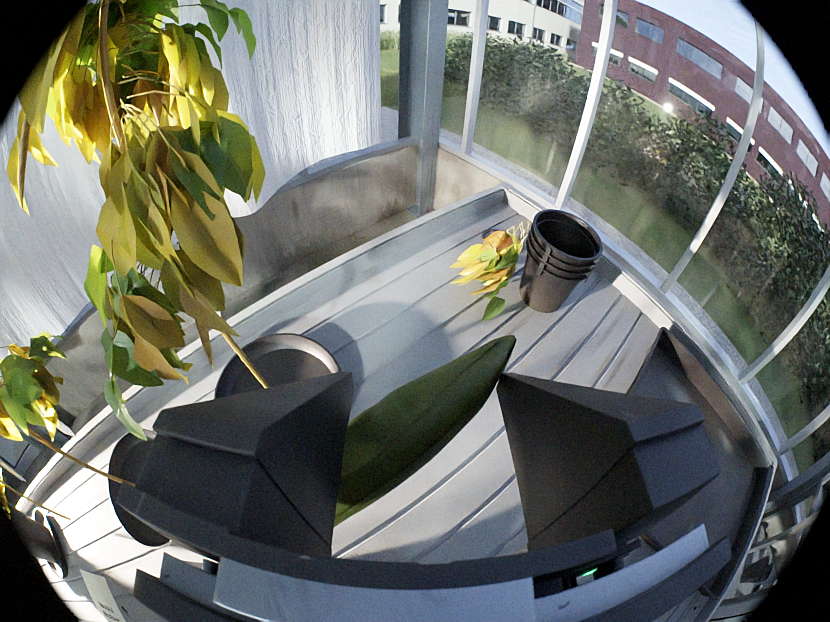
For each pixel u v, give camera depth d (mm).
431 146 1593
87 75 58
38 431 641
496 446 429
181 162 125
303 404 69
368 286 600
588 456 59
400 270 626
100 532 228
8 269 266
